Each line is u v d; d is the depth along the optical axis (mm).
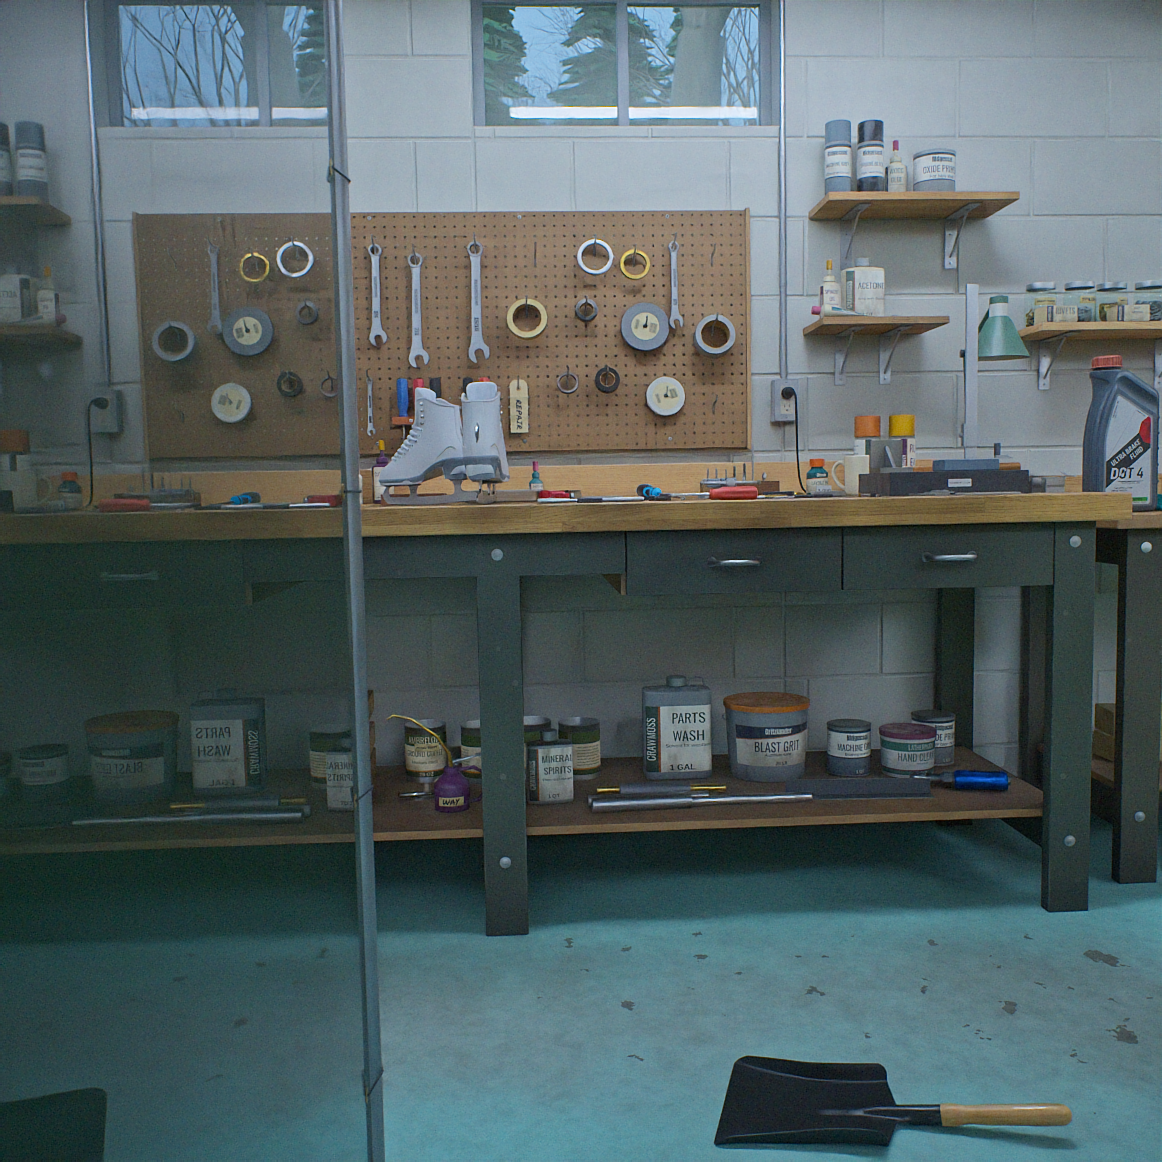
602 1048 1882
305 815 883
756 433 3005
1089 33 2965
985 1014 1974
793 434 3011
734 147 2937
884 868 2734
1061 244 3009
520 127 2905
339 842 1038
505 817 2342
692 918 2441
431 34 2869
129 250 512
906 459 2858
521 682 2320
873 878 2666
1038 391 3040
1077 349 3036
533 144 2907
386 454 2953
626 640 3033
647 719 2742
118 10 504
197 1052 585
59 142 435
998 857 2797
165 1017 535
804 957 2228
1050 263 3012
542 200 2921
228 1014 646
